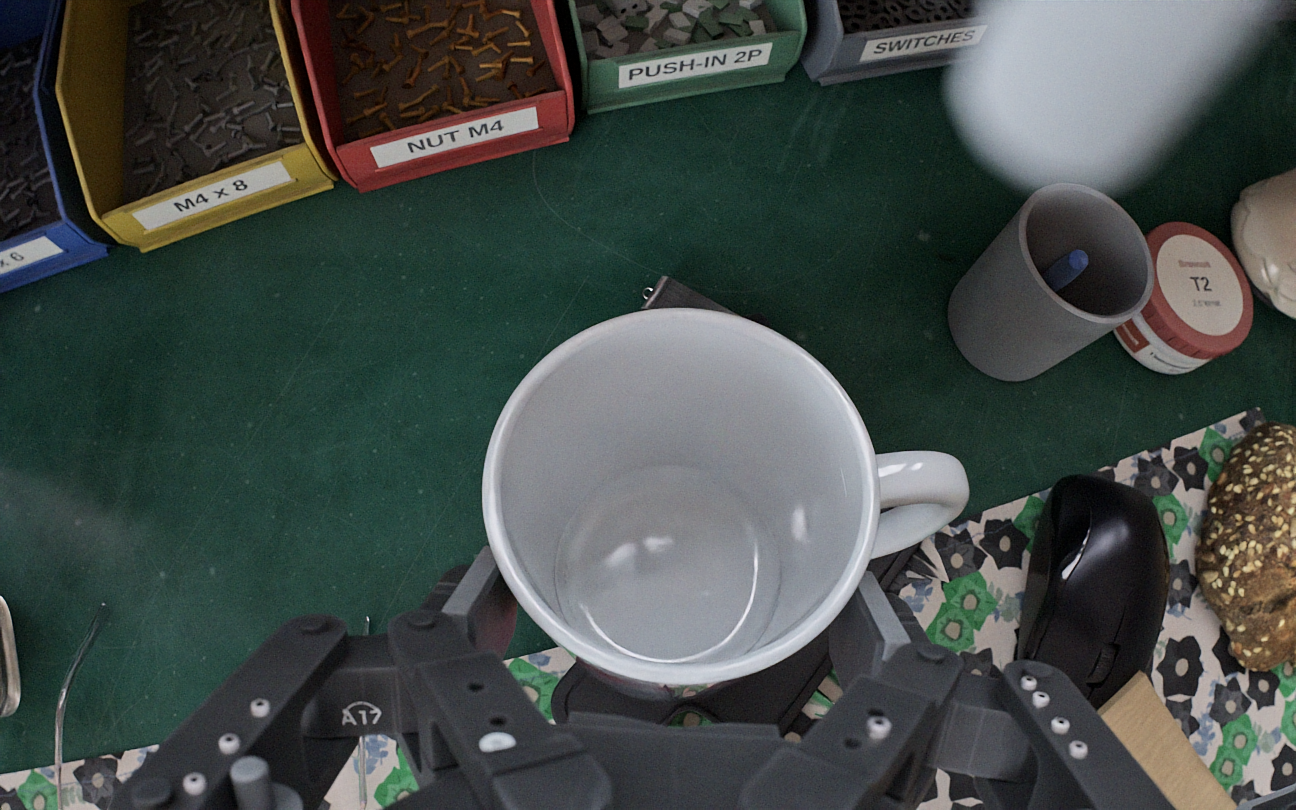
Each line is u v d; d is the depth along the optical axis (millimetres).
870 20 351
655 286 318
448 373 311
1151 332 312
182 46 330
